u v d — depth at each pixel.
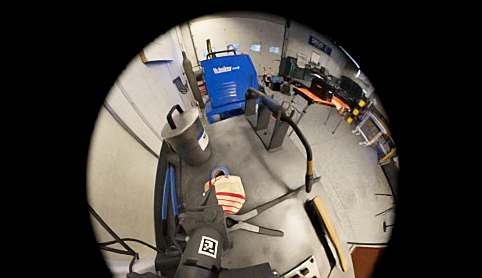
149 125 0.374
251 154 0.334
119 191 0.169
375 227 0.687
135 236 0.184
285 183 0.283
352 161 1.300
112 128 0.137
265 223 0.240
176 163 0.339
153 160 0.393
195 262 0.080
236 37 1.878
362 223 0.803
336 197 1.046
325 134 1.611
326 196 0.255
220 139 0.375
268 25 1.373
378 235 0.597
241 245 0.219
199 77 2.143
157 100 0.454
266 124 0.363
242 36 1.869
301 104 2.195
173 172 0.307
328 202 0.246
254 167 0.311
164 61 0.477
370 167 1.217
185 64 1.081
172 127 0.185
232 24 1.281
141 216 0.241
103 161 0.110
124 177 0.199
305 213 0.241
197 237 0.104
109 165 0.136
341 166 1.258
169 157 0.358
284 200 0.262
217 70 0.522
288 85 2.138
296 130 0.196
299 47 2.318
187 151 0.250
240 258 0.205
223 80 0.614
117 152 0.171
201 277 0.064
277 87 2.496
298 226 0.228
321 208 0.205
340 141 1.538
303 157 0.322
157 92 0.444
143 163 0.315
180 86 0.990
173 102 0.749
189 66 1.158
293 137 1.541
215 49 2.177
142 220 0.240
